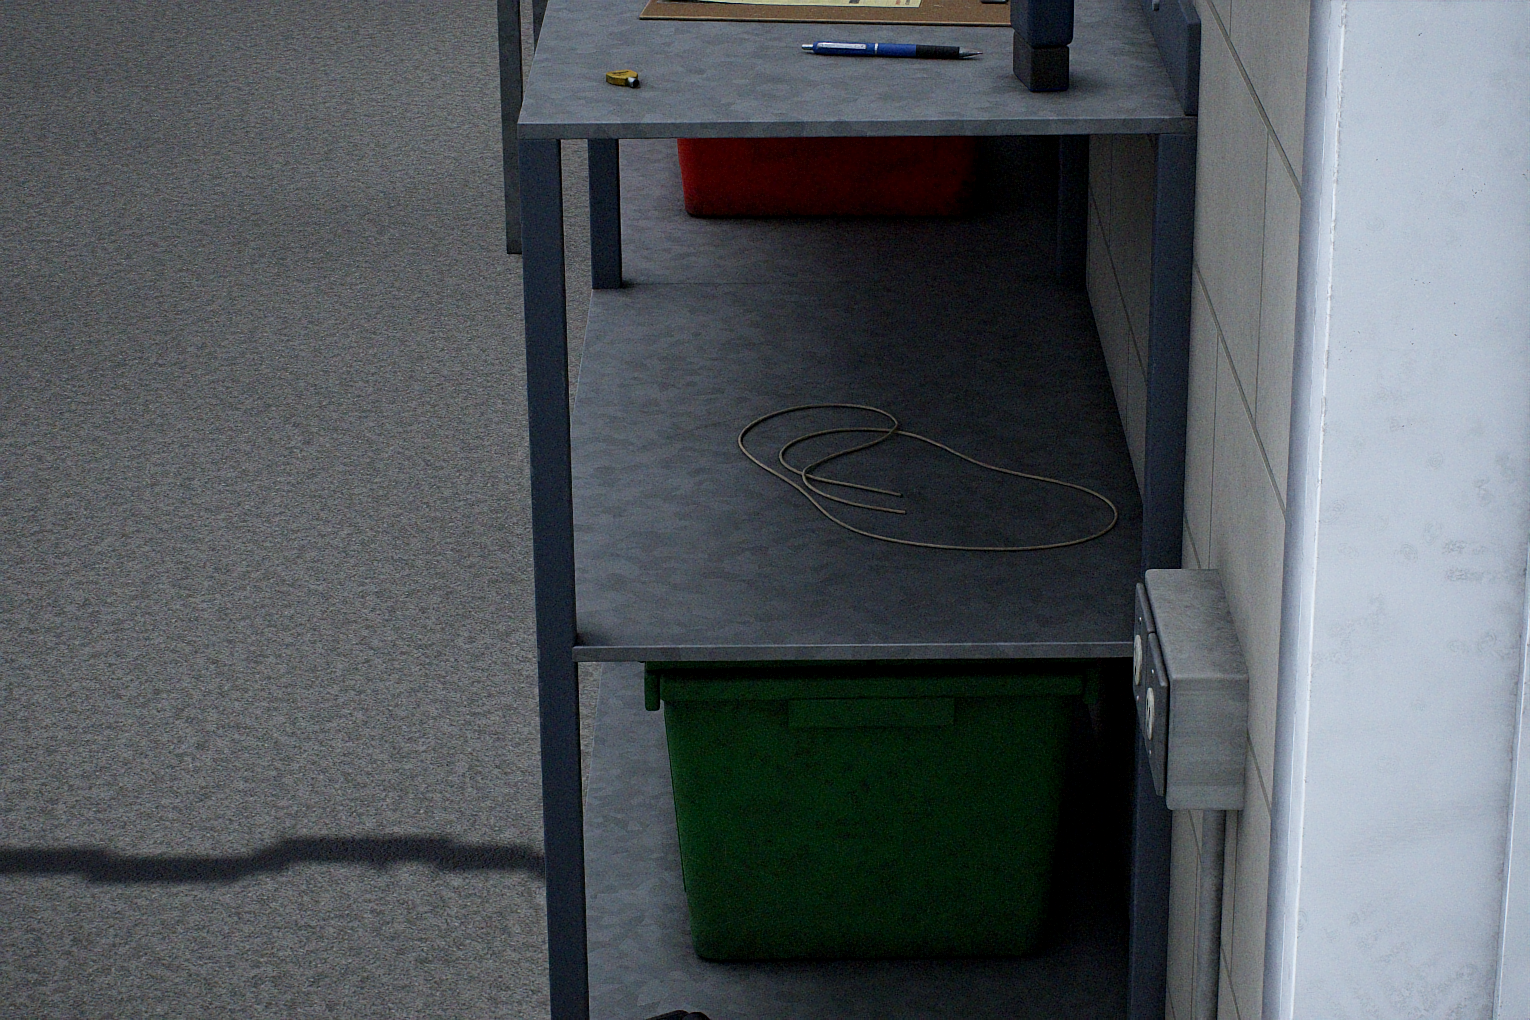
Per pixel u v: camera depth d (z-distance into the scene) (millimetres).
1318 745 2020
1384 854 2046
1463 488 1961
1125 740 3180
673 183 3907
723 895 3058
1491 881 2052
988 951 3088
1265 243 2225
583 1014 2864
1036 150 4013
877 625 2774
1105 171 3330
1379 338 1928
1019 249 3671
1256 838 2292
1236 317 2371
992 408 3228
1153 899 2823
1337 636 1994
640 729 3535
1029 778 3010
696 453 3129
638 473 3086
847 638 2751
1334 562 1978
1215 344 2488
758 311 3493
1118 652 2743
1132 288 3081
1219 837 2458
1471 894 2055
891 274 3598
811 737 2988
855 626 2773
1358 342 1929
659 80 2691
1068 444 3140
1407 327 1926
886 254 3660
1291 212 2109
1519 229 1905
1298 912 2060
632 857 3278
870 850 3039
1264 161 2226
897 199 3764
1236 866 2396
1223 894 2469
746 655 2745
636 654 2745
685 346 3397
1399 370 1935
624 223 3770
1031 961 3088
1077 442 3145
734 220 3776
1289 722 2079
